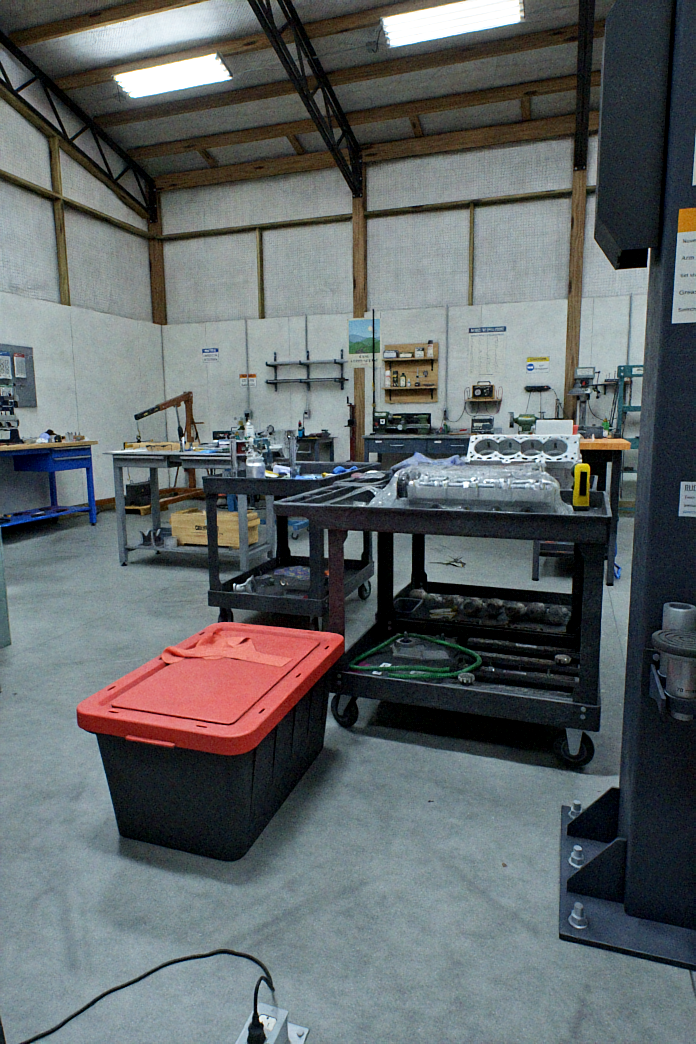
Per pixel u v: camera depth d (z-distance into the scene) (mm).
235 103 7053
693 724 1368
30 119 6796
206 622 3647
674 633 1245
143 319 8782
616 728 2377
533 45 6030
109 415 8011
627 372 6799
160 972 1356
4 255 6583
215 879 1626
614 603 3923
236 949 1412
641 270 7086
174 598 4134
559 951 1397
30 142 6848
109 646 3283
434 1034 1214
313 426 8444
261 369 8562
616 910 1489
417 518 2124
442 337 7750
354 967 1363
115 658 3119
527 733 2347
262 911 1519
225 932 1459
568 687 2250
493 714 2132
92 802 1956
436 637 2752
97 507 7673
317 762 2167
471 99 6828
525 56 6318
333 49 6389
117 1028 1233
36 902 1555
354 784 2036
